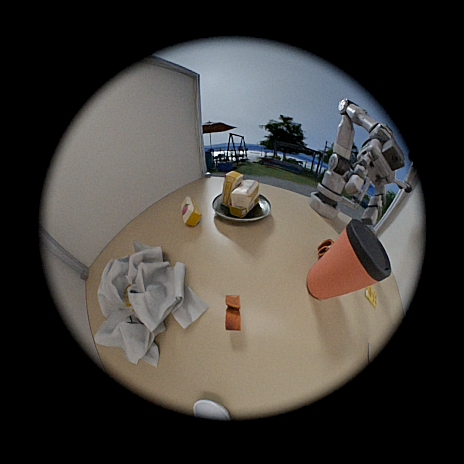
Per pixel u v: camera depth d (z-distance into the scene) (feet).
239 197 0.673
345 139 0.281
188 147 1.310
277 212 0.940
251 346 0.228
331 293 0.236
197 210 0.774
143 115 0.354
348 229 0.204
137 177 0.822
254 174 10.772
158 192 1.233
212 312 0.368
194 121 1.043
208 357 0.179
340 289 0.191
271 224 0.813
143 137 0.582
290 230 0.756
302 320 0.280
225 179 0.738
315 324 0.236
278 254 0.603
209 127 8.783
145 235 0.745
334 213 0.784
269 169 13.995
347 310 0.196
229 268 0.552
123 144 0.409
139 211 1.034
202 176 1.941
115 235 0.731
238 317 0.267
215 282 0.490
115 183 0.563
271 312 0.353
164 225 0.841
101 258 0.459
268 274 0.512
